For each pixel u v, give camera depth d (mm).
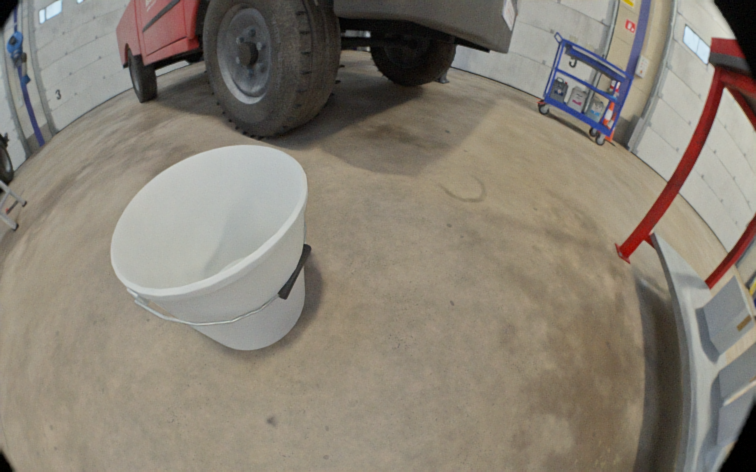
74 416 174
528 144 1215
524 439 291
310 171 785
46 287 340
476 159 954
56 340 262
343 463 278
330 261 543
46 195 670
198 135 1004
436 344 427
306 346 409
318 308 463
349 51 4008
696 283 323
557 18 1916
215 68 794
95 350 300
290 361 387
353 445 300
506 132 1292
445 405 348
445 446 299
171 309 218
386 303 482
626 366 351
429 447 299
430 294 502
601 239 683
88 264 442
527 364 393
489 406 342
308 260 540
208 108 1322
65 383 210
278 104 733
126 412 245
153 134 1073
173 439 247
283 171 368
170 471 203
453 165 890
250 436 288
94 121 1787
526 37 2434
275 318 341
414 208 689
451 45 1396
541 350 412
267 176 397
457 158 936
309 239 583
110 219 576
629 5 925
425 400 355
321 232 601
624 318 450
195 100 1526
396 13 376
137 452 201
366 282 513
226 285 206
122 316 376
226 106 903
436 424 326
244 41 703
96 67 2374
